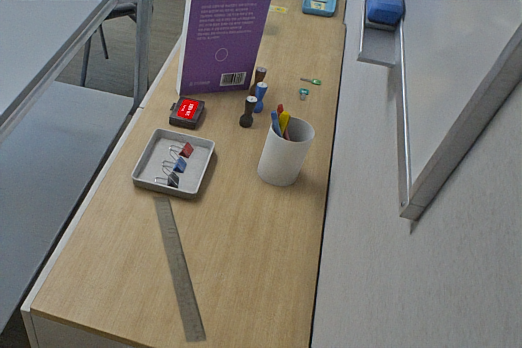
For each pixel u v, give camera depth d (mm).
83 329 699
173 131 953
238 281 749
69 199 1608
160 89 1088
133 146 953
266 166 880
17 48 1034
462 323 307
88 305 710
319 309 704
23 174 1679
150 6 1683
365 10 696
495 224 302
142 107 1071
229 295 731
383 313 447
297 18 1345
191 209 846
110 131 1855
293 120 866
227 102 1065
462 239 338
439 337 331
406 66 568
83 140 1813
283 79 1136
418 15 581
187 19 946
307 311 718
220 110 1044
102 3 1210
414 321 377
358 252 587
